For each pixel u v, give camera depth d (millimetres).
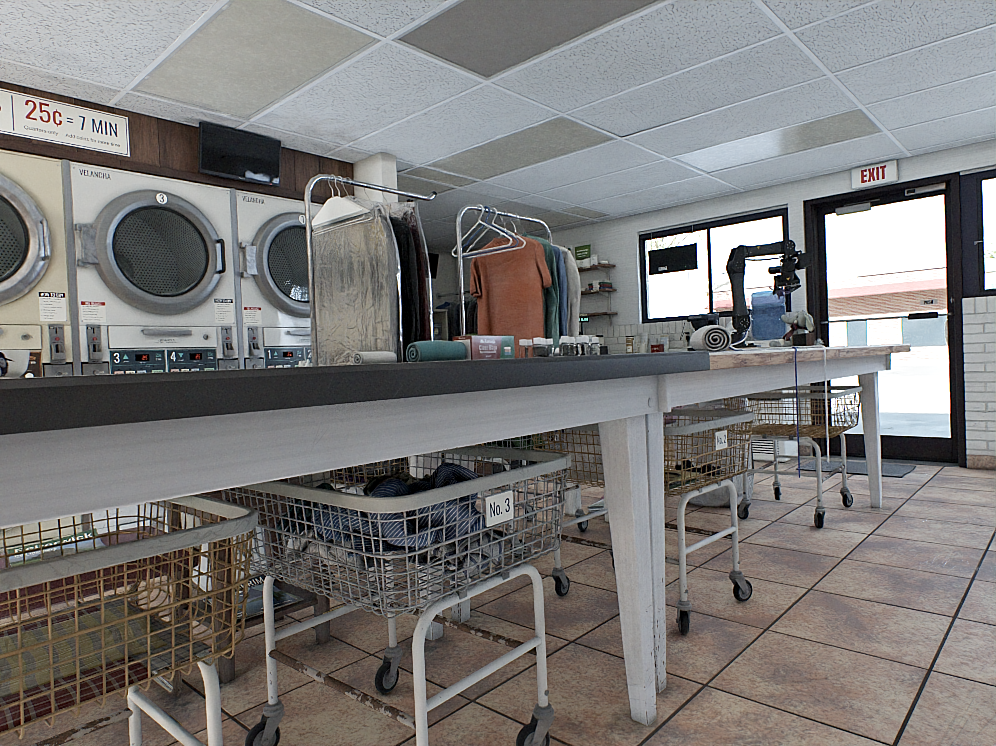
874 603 2241
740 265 2913
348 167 4272
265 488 1302
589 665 1878
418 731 1169
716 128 3928
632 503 1526
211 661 1049
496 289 3239
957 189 4527
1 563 1662
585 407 1322
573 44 2795
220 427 766
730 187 5378
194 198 3529
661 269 6095
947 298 4707
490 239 7224
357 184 2548
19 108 2953
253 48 2724
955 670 1761
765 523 3328
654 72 3117
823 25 2732
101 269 3155
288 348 3925
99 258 3143
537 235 7048
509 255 3166
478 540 1345
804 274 5211
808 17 2661
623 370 1224
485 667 1311
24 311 2955
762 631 2059
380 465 2541
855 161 4772
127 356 3266
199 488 747
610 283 6370
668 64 3036
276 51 2758
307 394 728
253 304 3768
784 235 5346
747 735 1504
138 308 3291
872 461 3539
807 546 2913
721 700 1660
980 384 4471
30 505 628
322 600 2100
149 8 2392
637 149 4281
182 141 3487
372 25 2579
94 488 668
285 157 3936
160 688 1836
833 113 3765
